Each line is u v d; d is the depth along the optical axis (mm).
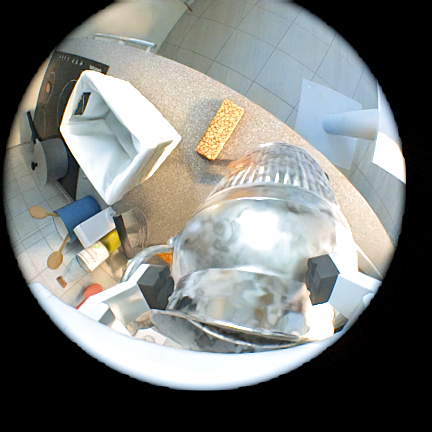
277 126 302
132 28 764
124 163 373
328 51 766
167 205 430
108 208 480
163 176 409
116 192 280
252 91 1067
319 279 51
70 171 522
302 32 780
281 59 926
